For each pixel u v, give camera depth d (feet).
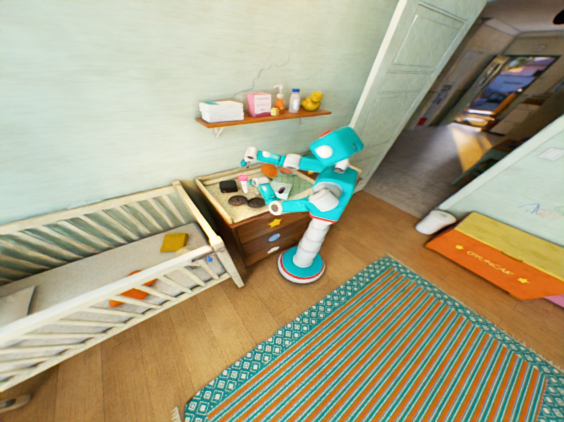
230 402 3.051
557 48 13.329
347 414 2.998
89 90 2.098
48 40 1.727
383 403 3.115
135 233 4.015
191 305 4.241
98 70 2.023
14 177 2.311
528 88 15.075
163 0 1.903
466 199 5.596
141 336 3.734
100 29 1.832
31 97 1.920
